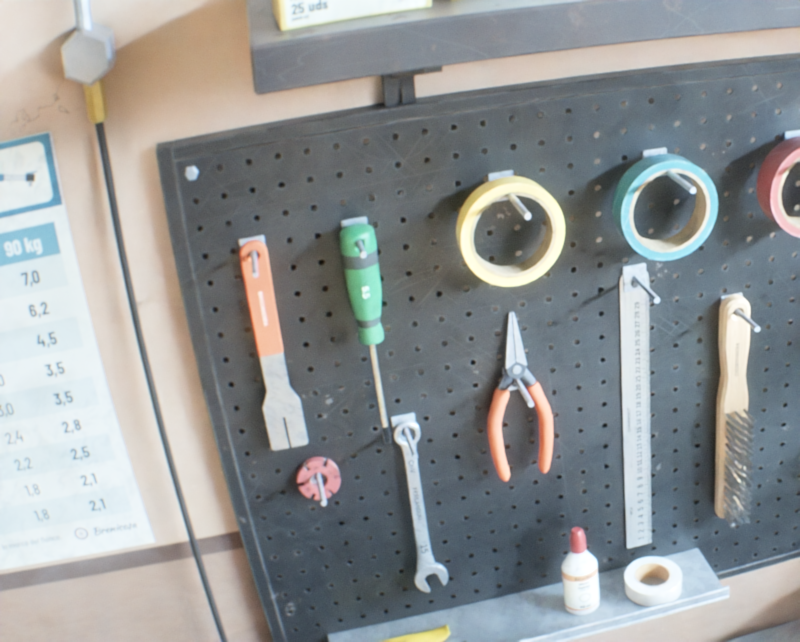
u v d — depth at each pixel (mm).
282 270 910
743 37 1003
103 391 899
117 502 951
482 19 681
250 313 915
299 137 866
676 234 1026
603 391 1098
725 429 1155
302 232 902
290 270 913
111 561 979
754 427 1139
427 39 672
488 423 1047
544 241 975
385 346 982
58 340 860
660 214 1033
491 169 947
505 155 946
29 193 795
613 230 1021
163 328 904
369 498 1047
